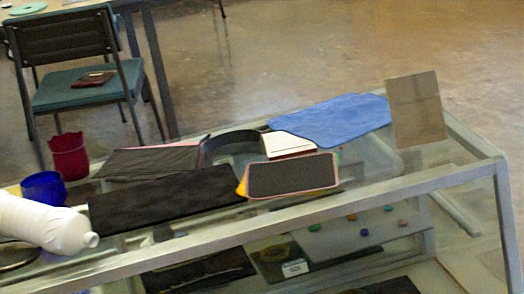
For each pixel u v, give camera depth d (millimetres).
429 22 6514
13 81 6862
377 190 2410
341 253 2659
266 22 7058
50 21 4671
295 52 6454
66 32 4694
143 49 6996
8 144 5927
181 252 2327
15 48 4699
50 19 4667
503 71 5647
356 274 3031
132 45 6029
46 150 5760
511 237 2498
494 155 2465
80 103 4856
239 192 2456
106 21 4659
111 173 2690
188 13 7532
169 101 5287
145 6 5135
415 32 6402
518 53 5831
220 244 2342
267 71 6250
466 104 5357
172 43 7004
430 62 5937
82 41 4714
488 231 4248
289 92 5903
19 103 6481
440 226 4344
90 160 5541
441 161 4852
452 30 6323
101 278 2303
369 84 5807
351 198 2397
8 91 6708
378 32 6514
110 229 2421
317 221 2379
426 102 2517
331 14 6973
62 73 5178
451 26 6386
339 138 2656
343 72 6029
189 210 2436
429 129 2524
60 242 2313
